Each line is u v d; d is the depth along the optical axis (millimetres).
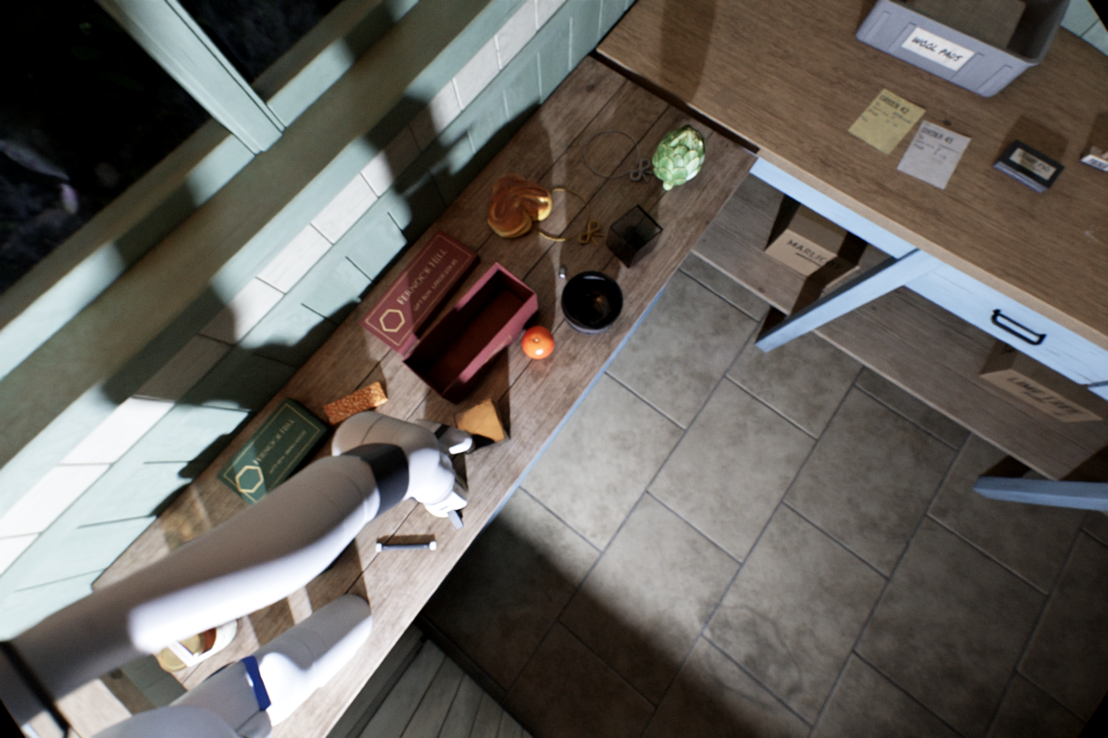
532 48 824
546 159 943
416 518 768
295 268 680
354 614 688
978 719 1410
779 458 1606
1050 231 883
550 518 1567
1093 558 1515
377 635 724
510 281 798
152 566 224
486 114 840
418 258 854
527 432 802
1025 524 1544
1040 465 1360
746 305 1754
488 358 775
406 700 1098
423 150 756
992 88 940
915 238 896
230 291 589
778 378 1679
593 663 1453
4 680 168
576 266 881
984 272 868
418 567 748
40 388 526
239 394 751
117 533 727
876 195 910
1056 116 947
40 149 1002
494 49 749
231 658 720
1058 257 870
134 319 545
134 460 652
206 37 483
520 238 898
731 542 1538
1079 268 864
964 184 912
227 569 242
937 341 1459
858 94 971
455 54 661
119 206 538
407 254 893
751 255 1544
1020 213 894
